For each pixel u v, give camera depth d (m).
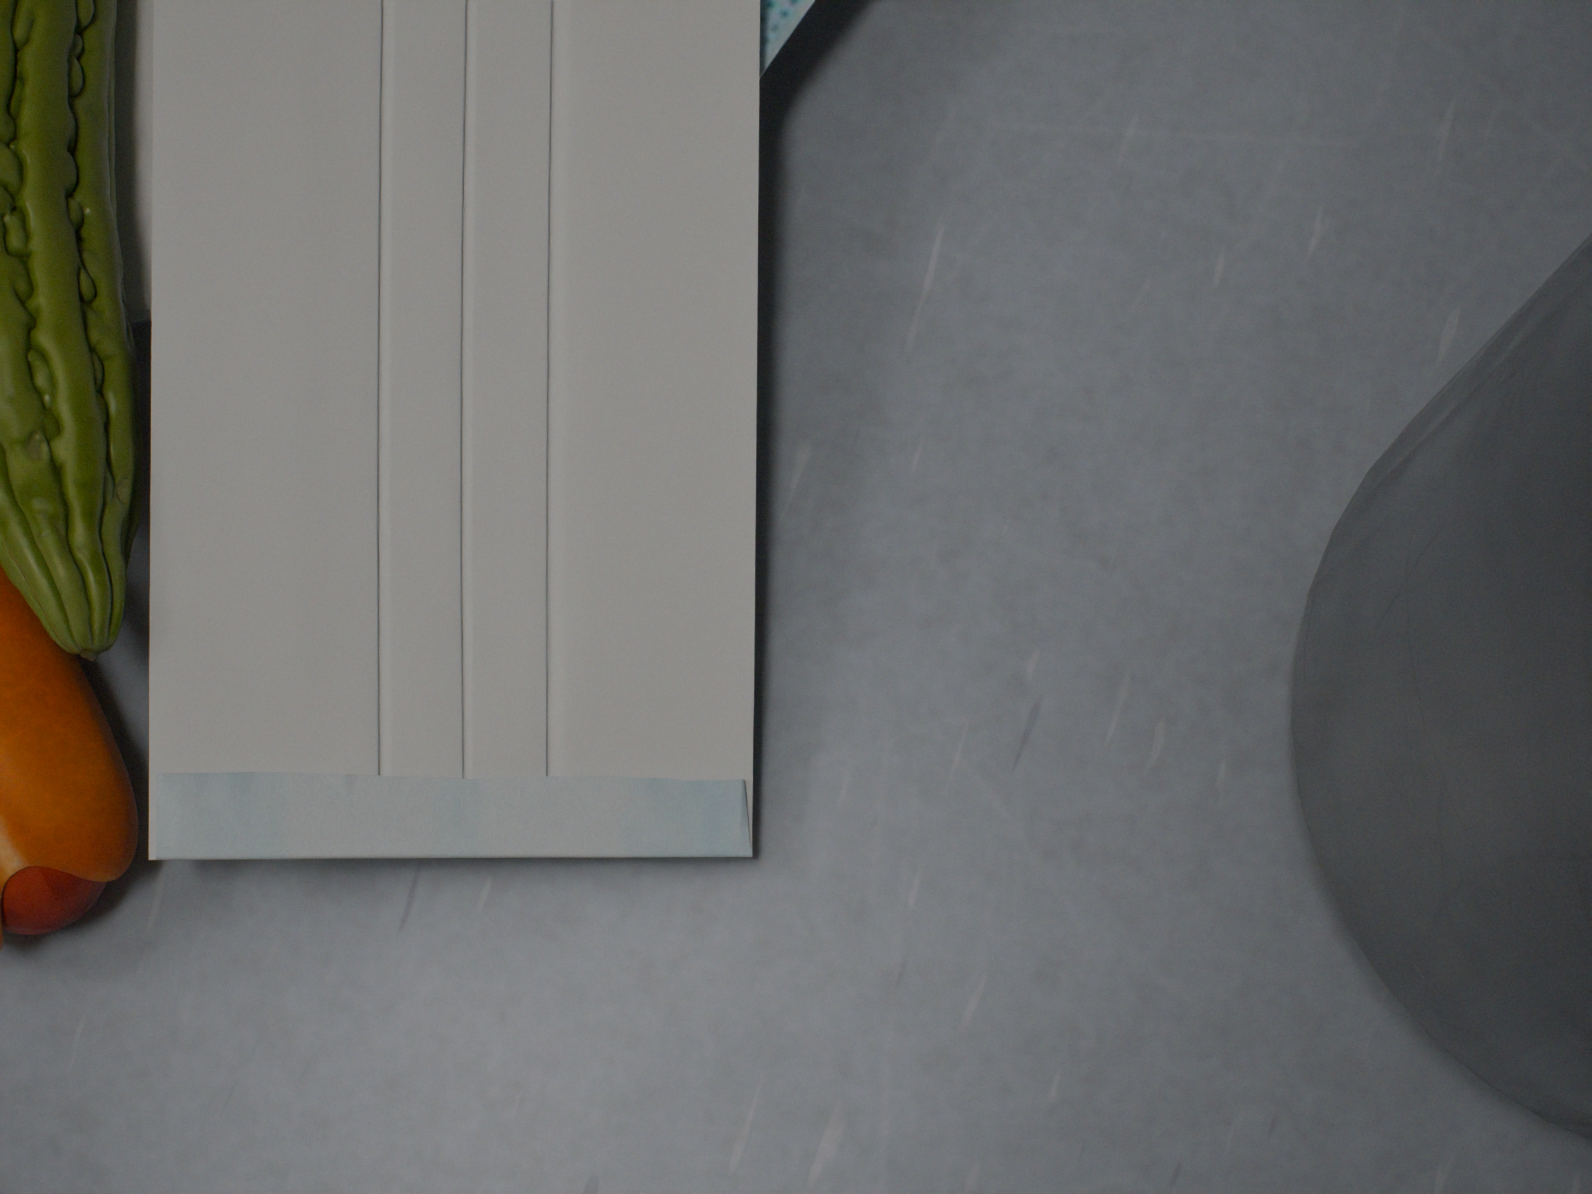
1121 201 0.431
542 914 0.412
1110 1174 0.403
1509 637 0.272
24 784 0.388
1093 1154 0.404
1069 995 0.408
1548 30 0.435
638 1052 0.408
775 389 0.427
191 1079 0.409
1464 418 0.311
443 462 0.398
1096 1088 0.406
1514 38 0.435
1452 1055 0.384
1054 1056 0.407
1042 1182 0.403
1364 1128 0.404
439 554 0.398
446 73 0.397
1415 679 0.313
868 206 0.432
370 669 0.397
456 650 0.399
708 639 0.403
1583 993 0.295
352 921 0.412
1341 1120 0.404
